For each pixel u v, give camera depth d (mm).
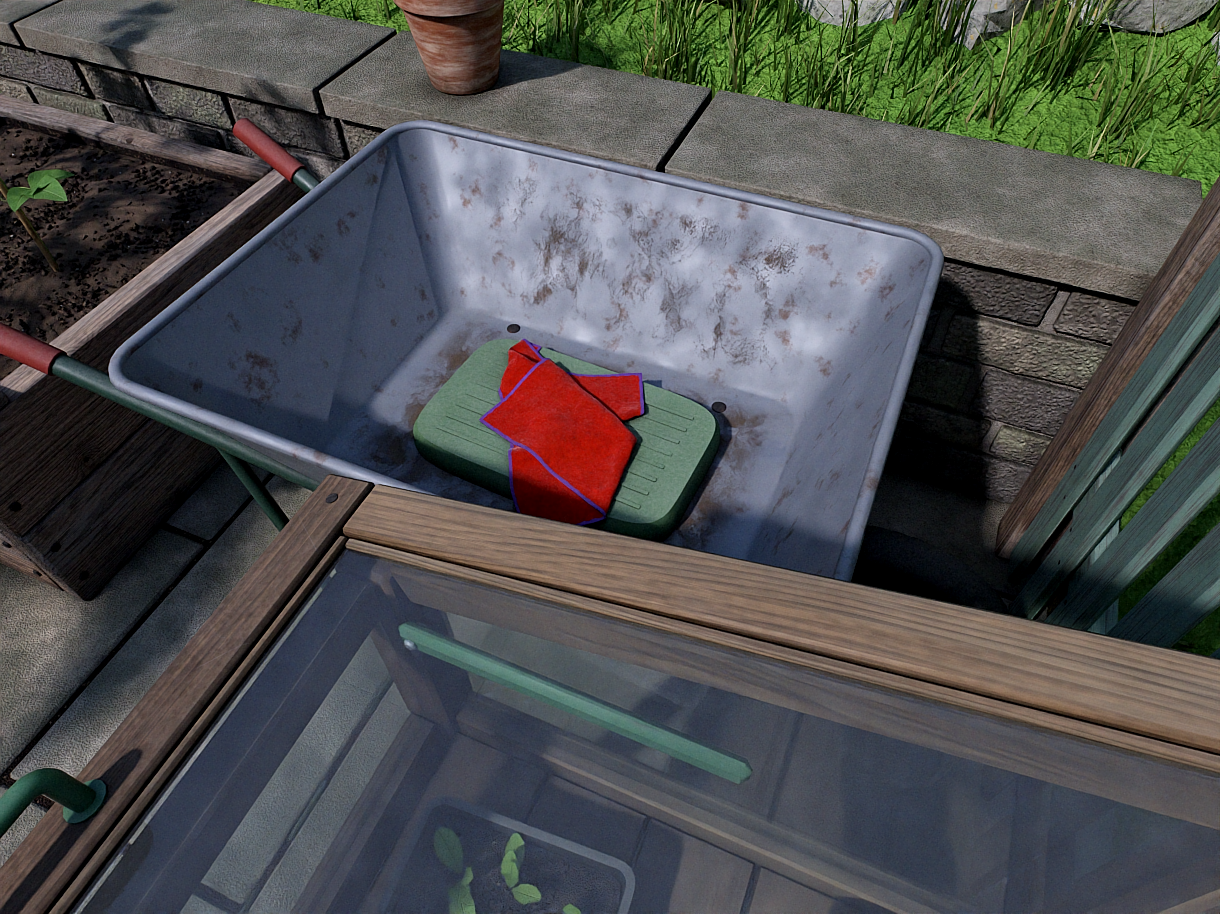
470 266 1284
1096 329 1171
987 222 1136
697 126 1315
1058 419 1308
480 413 1109
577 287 1226
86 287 1348
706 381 1200
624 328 1224
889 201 1172
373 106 1379
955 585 972
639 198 1130
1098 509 1001
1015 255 1117
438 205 1253
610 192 1143
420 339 1261
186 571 1420
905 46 1452
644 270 1172
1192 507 765
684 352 1202
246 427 809
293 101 1443
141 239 1424
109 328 1251
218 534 1470
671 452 1060
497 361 1176
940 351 1317
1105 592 900
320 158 1553
